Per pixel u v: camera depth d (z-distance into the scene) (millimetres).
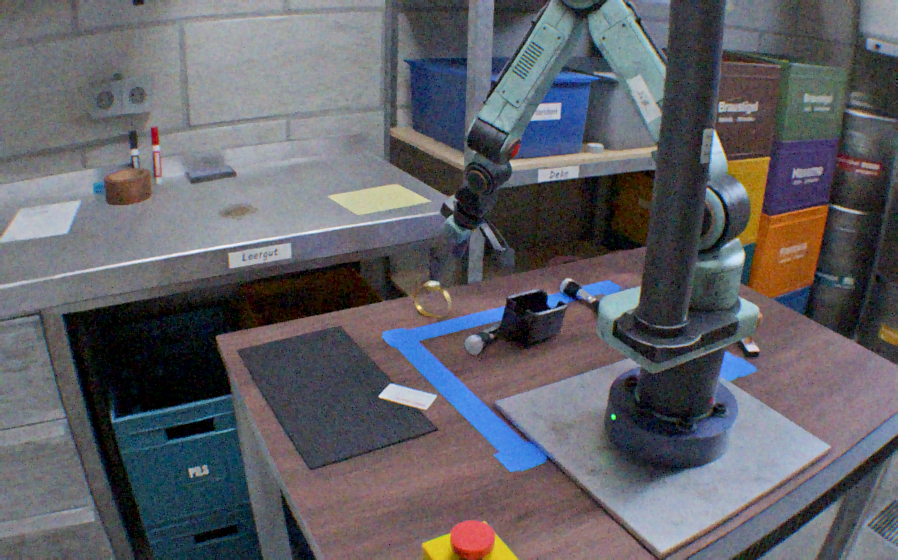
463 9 1718
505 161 834
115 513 1182
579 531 688
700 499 714
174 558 1309
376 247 1243
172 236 1132
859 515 1025
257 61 1507
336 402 895
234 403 1075
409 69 1706
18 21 1188
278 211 1264
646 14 2016
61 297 977
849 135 2408
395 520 699
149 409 1430
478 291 1236
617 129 1562
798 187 2171
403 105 1737
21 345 989
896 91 2540
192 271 1083
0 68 1202
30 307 953
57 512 1115
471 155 1362
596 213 2197
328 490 737
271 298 1655
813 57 2526
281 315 1684
